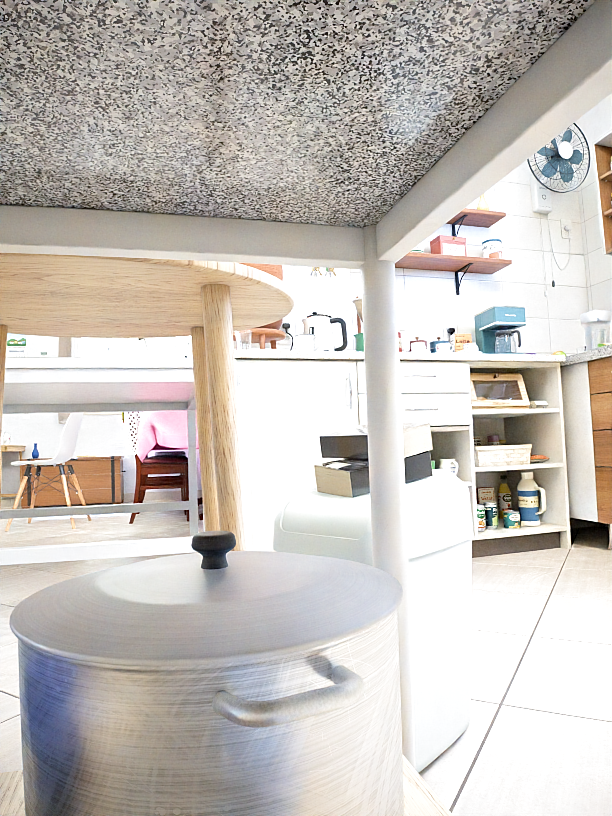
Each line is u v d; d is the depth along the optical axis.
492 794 0.772
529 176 3.176
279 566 0.363
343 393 2.248
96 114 0.376
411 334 2.883
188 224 0.550
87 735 0.246
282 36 0.310
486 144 0.390
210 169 0.463
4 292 0.724
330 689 0.231
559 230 3.201
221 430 0.713
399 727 0.321
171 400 3.086
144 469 4.023
